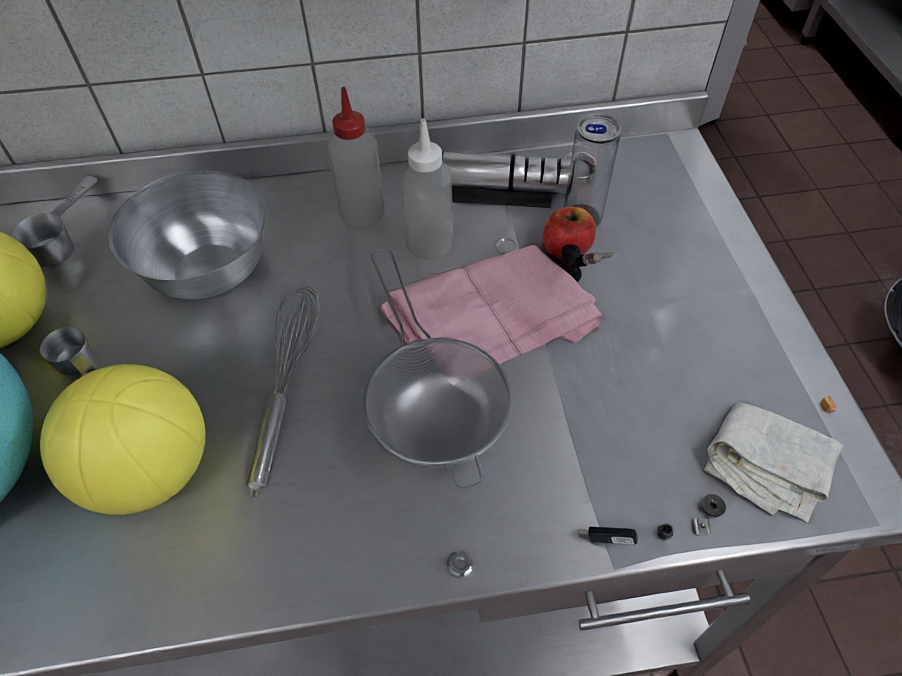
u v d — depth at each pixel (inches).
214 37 37.39
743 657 59.78
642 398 34.17
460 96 42.41
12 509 31.37
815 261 85.66
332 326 37.08
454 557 29.45
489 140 44.39
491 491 31.50
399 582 29.19
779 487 30.88
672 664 52.17
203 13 36.34
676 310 37.23
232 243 40.39
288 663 52.55
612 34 40.80
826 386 34.46
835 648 60.08
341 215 41.96
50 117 39.62
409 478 31.92
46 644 28.03
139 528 30.75
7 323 33.81
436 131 43.25
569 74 42.37
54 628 28.38
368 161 44.26
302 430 33.45
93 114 39.84
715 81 94.54
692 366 35.21
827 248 86.87
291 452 32.78
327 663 52.50
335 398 34.47
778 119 101.69
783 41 113.14
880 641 60.37
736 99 104.61
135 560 29.92
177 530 30.66
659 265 39.19
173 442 28.18
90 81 38.30
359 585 29.14
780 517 30.58
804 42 112.09
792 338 36.17
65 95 38.74
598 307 37.51
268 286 38.78
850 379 75.73
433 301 37.17
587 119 37.15
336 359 35.84
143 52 37.47
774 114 102.48
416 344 33.11
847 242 87.40
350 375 35.25
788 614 61.71
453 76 41.28
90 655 27.76
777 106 103.45
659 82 43.80
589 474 31.87
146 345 36.54
